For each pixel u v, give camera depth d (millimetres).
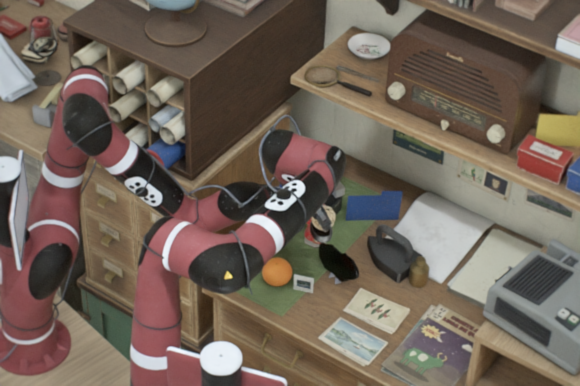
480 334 2846
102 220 3470
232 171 3277
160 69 2962
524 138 3003
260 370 3310
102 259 3577
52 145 2984
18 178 2803
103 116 2759
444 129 2993
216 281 2381
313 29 3365
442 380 2986
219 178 3231
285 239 2493
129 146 2815
